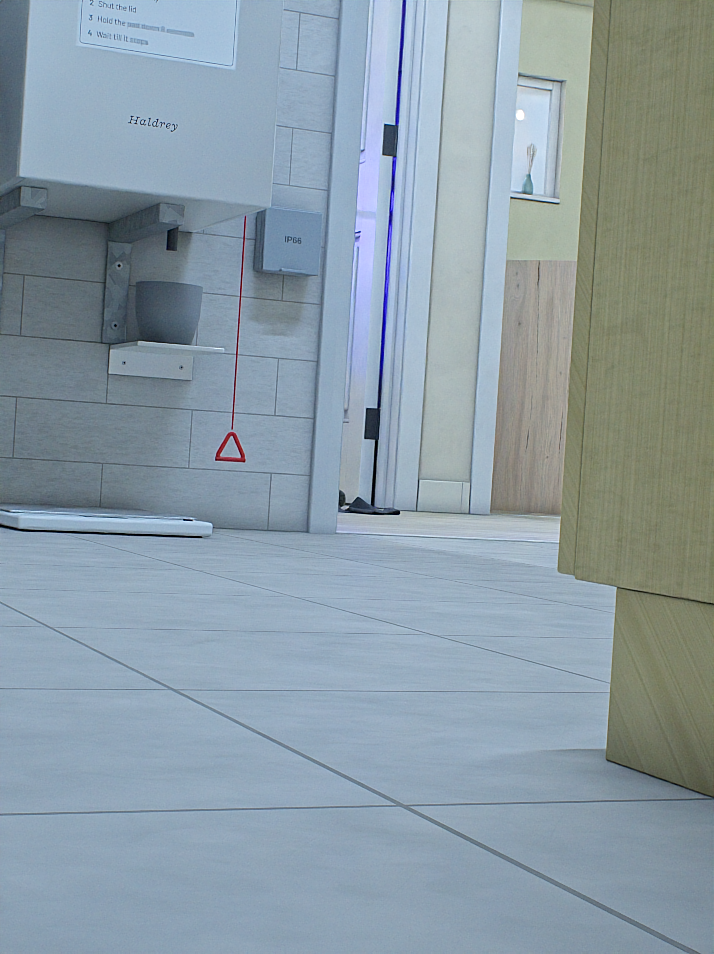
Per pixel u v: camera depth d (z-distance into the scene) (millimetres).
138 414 2886
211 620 1328
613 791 712
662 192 767
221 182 2532
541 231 8991
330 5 2996
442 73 4796
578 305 833
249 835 587
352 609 1506
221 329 2938
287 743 780
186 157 2510
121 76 2468
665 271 762
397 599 1649
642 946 479
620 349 793
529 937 480
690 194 747
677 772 735
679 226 753
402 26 5131
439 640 1285
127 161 2476
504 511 5488
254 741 780
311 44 2984
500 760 770
